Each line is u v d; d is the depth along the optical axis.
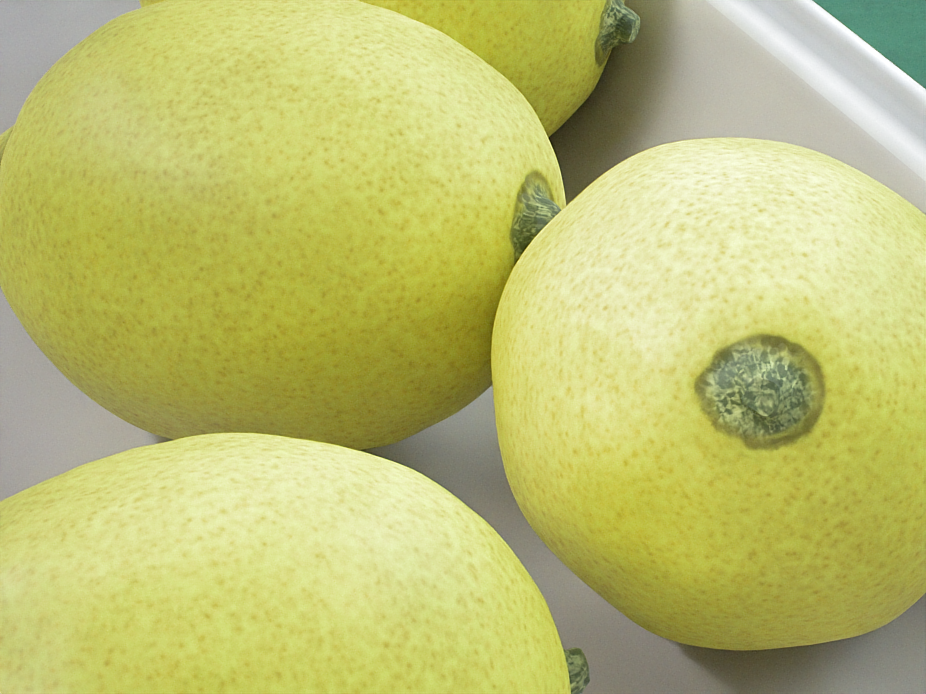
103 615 0.289
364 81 0.380
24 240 0.390
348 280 0.374
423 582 0.303
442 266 0.378
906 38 0.561
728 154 0.360
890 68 0.443
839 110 0.440
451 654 0.302
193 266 0.375
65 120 0.386
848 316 0.335
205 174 0.374
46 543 0.297
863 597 0.349
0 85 0.508
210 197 0.373
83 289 0.383
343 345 0.378
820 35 0.454
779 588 0.344
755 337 0.332
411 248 0.375
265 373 0.381
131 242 0.377
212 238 0.373
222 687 0.287
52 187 0.384
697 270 0.337
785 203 0.345
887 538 0.342
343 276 0.374
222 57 0.383
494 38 0.445
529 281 0.358
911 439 0.338
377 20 0.395
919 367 0.340
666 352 0.333
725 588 0.344
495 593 0.310
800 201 0.346
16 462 0.418
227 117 0.377
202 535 0.295
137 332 0.381
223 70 0.382
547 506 0.353
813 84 0.446
